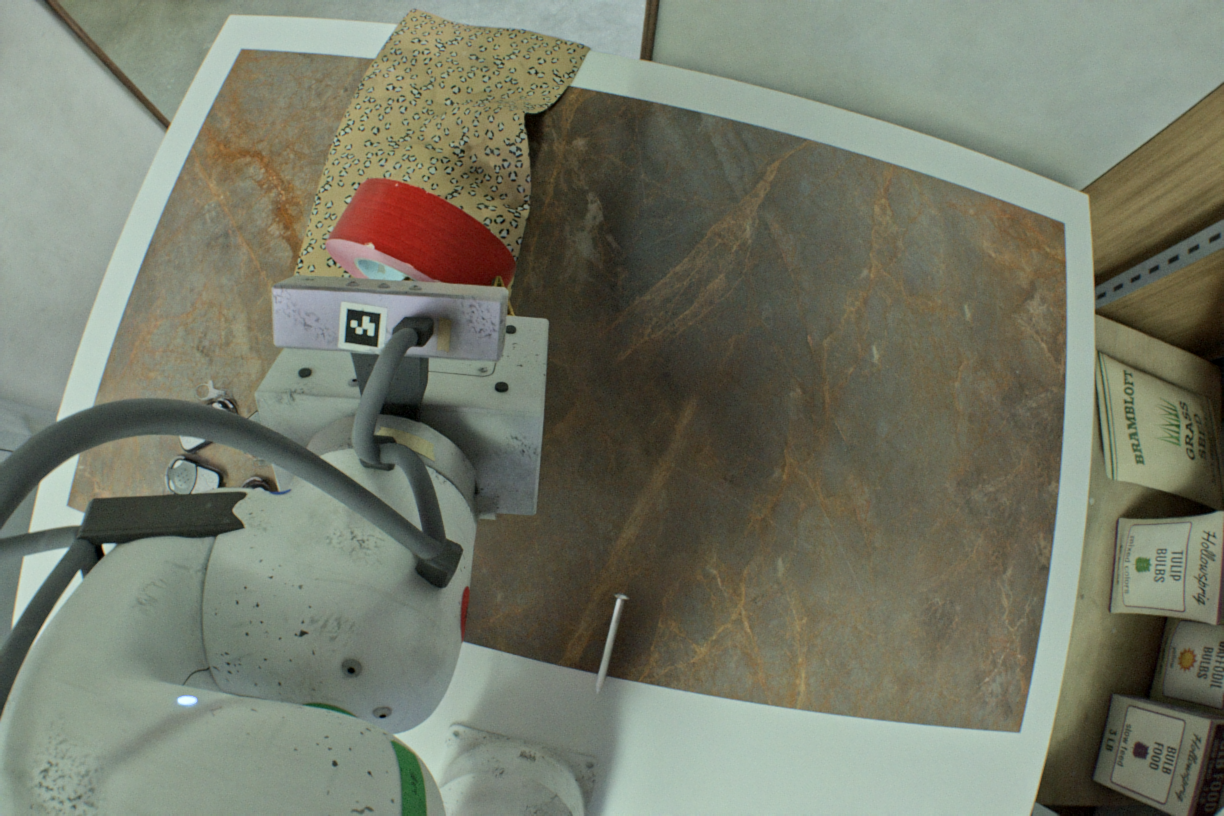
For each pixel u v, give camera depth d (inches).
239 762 4.37
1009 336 22.23
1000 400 21.71
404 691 6.95
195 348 21.48
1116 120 22.19
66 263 39.61
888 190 23.29
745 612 20.12
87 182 39.42
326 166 22.82
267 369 21.38
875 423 21.44
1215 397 34.28
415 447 9.07
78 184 38.58
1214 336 34.45
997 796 18.86
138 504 7.10
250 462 20.71
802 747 19.30
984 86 23.73
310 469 5.49
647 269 22.35
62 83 33.87
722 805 18.88
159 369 21.29
